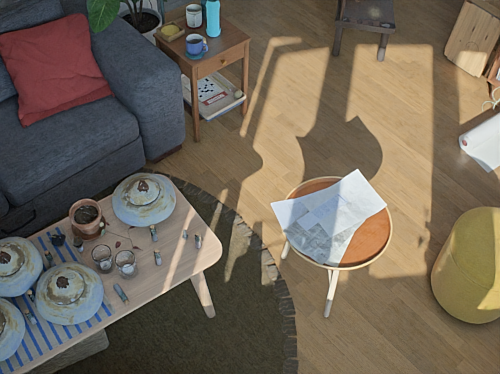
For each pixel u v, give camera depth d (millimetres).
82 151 2551
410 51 3742
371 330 2488
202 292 2314
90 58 2703
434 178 3051
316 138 3198
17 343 1777
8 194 2407
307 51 3684
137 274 2055
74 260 2078
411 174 3062
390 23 3474
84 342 2236
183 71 2829
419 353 2423
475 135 3130
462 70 3649
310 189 2410
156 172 2998
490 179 3064
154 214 2102
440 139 3238
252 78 3494
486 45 3459
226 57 2848
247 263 2678
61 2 2962
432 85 3534
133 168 2902
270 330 2471
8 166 2448
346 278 2650
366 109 3364
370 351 2425
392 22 3498
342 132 3236
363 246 2242
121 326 2451
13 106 2674
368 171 3062
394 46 3767
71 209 2101
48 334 1889
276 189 2962
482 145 3222
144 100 2627
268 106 3344
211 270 2647
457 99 3464
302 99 3393
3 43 2516
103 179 2789
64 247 2110
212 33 2826
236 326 2477
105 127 2612
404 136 3238
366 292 2607
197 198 2902
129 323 2462
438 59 3707
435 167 3101
